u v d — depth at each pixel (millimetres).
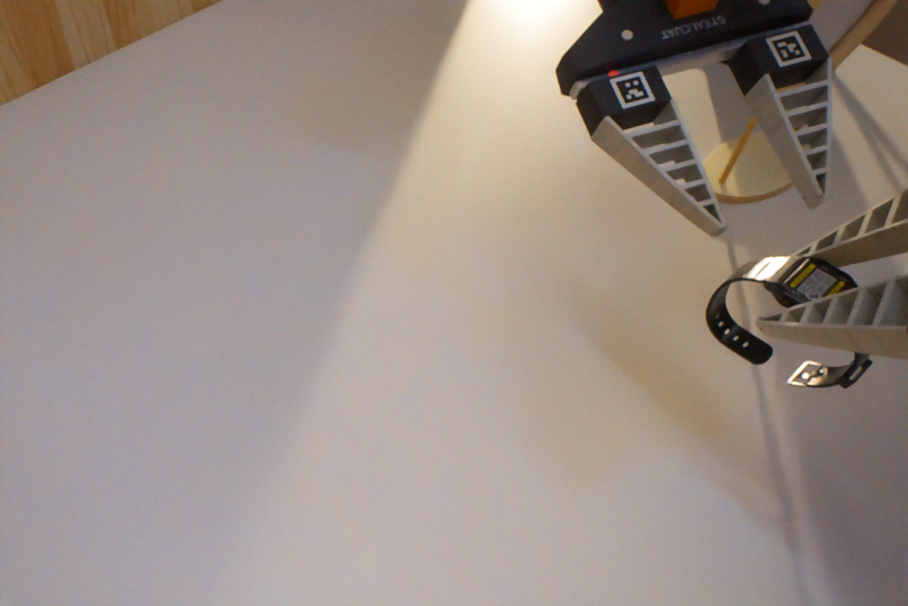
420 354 589
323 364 592
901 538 487
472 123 719
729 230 628
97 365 609
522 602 486
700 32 419
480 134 710
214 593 505
